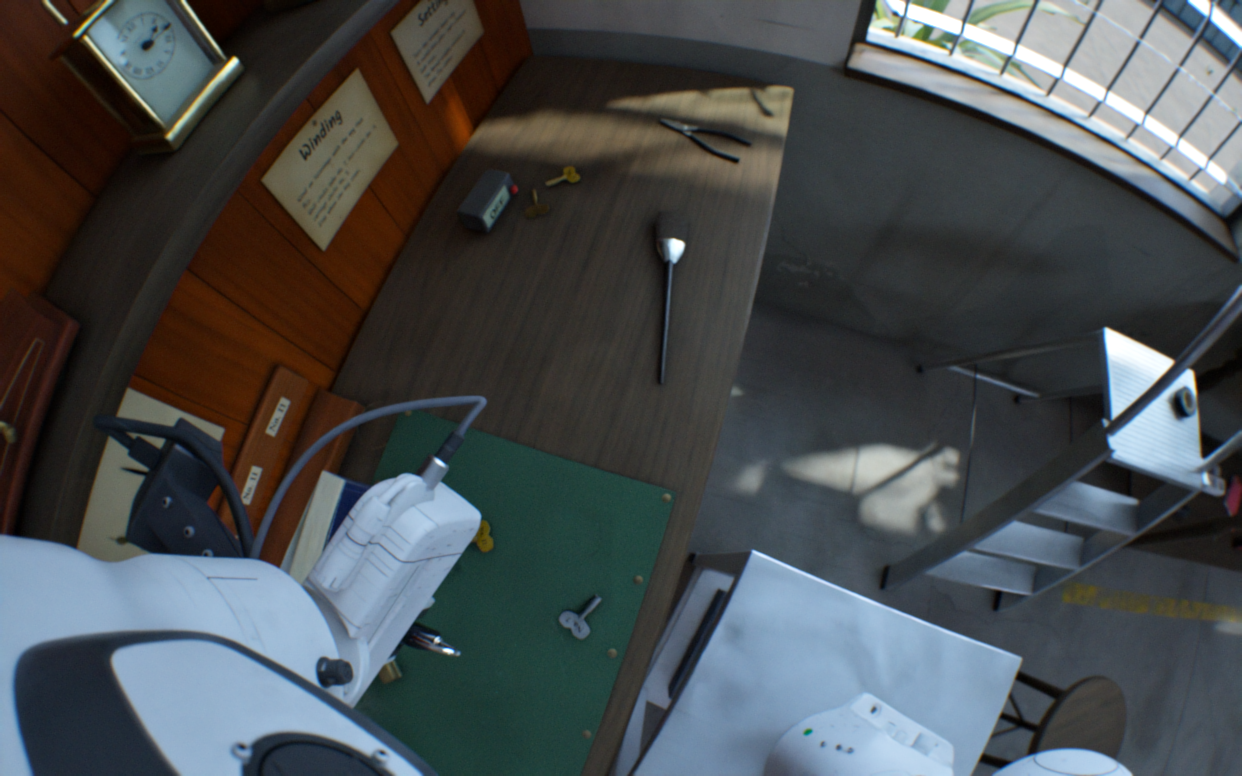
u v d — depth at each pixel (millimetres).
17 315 166
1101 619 1024
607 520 531
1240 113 1840
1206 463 476
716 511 1343
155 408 372
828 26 642
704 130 715
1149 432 536
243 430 502
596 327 618
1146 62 2030
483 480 561
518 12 780
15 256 196
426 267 683
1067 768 116
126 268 211
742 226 650
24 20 120
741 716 429
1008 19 2145
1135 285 763
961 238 950
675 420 566
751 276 621
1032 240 844
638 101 763
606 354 604
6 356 150
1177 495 543
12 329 161
